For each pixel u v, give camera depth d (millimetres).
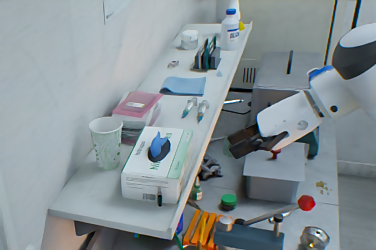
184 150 1014
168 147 1031
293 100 923
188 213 1440
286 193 1397
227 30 1637
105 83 1237
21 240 925
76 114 1091
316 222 1332
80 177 1095
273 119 925
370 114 785
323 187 1461
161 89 1435
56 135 1008
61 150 1041
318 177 1508
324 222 1328
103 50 1194
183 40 1727
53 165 1014
